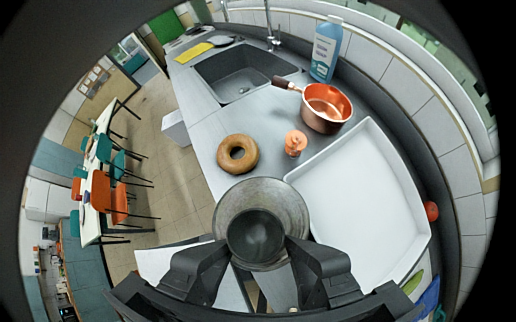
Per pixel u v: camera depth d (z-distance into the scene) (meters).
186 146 1.552
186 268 0.057
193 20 1.085
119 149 1.341
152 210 1.416
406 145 0.169
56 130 1.381
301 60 0.392
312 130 0.295
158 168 1.584
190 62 0.614
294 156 0.289
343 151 0.252
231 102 0.395
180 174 1.450
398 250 0.118
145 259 0.402
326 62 0.250
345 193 0.224
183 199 1.343
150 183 1.551
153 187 1.506
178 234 1.234
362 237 0.178
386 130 0.219
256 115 0.352
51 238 0.677
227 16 0.264
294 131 0.261
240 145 0.313
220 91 0.701
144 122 2.087
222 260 0.097
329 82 0.317
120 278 1.227
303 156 0.283
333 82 0.320
